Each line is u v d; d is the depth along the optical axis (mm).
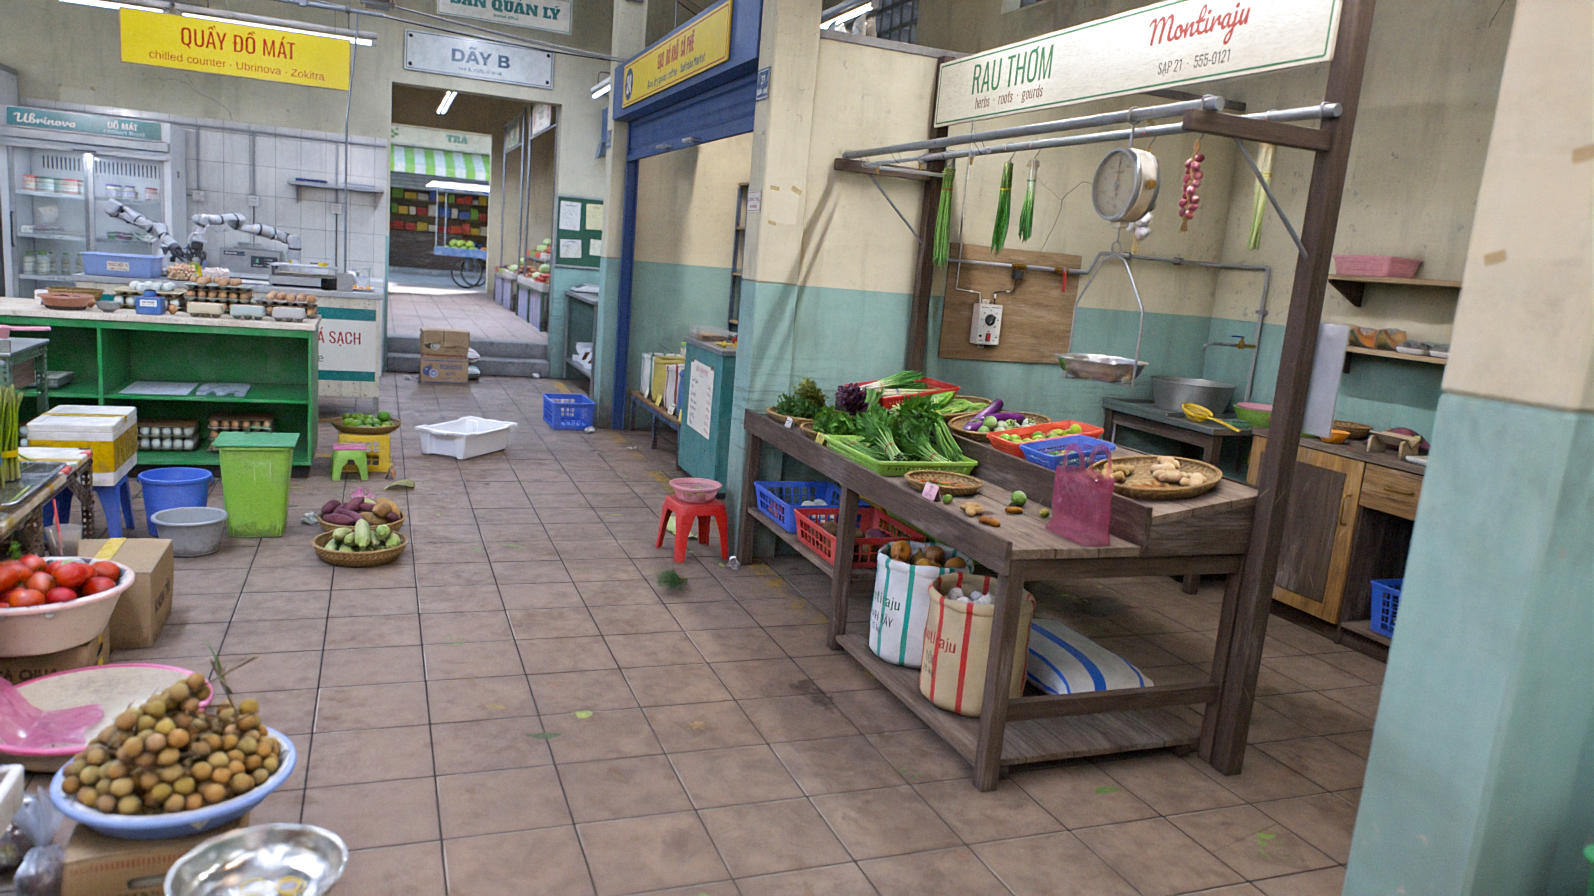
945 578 3313
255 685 3068
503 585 4126
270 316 5583
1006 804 2758
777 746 2972
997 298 5023
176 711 2040
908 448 3744
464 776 2661
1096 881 2438
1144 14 3374
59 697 2836
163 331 5654
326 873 1825
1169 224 5316
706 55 5193
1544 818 1592
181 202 8652
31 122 7824
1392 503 4043
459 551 4511
